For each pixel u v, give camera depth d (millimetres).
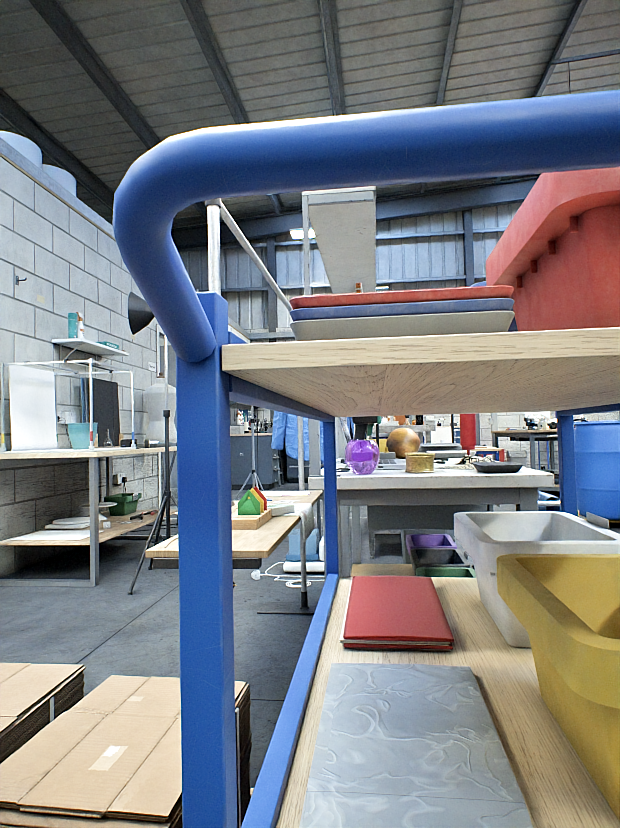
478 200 10185
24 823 675
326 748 506
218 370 308
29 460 3662
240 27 6055
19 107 7021
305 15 5970
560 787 462
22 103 6957
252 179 198
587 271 423
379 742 513
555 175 406
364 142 188
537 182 445
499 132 183
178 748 807
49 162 8376
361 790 444
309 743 536
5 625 2568
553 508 1408
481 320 380
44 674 1080
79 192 9398
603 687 375
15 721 901
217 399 306
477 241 10450
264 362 306
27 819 682
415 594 946
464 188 10170
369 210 1425
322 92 7299
